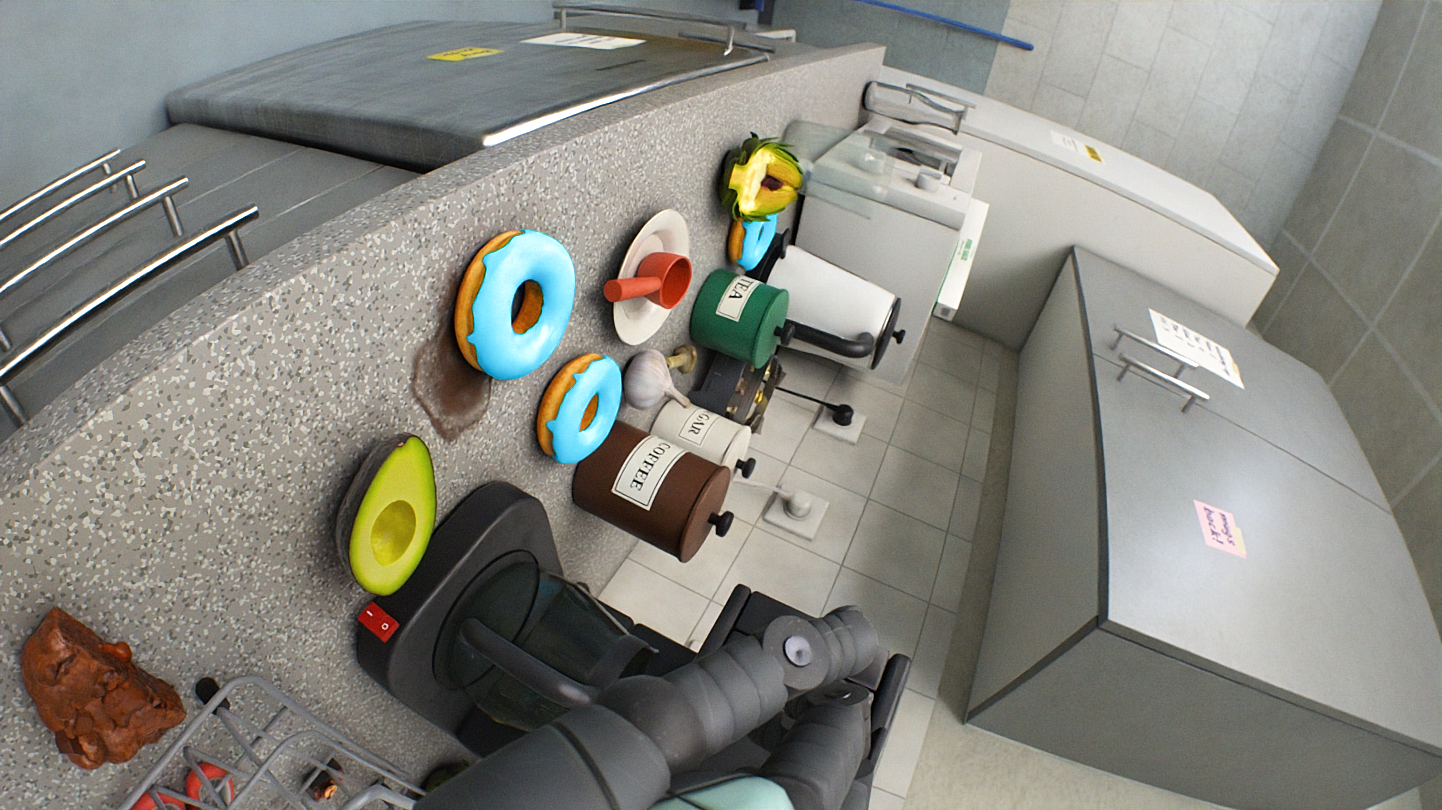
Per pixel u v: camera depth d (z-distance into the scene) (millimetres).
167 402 167
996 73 2090
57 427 129
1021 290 1268
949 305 1051
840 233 904
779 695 103
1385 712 344
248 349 198
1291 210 1701
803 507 881
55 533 125
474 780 67
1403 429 909
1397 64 949
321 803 321
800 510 885
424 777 467
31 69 349
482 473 410
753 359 676
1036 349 1181
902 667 336
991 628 759
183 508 185
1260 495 600
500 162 314
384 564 287
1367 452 1044
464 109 399
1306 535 550
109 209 343
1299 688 384
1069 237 1135
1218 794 532
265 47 702
